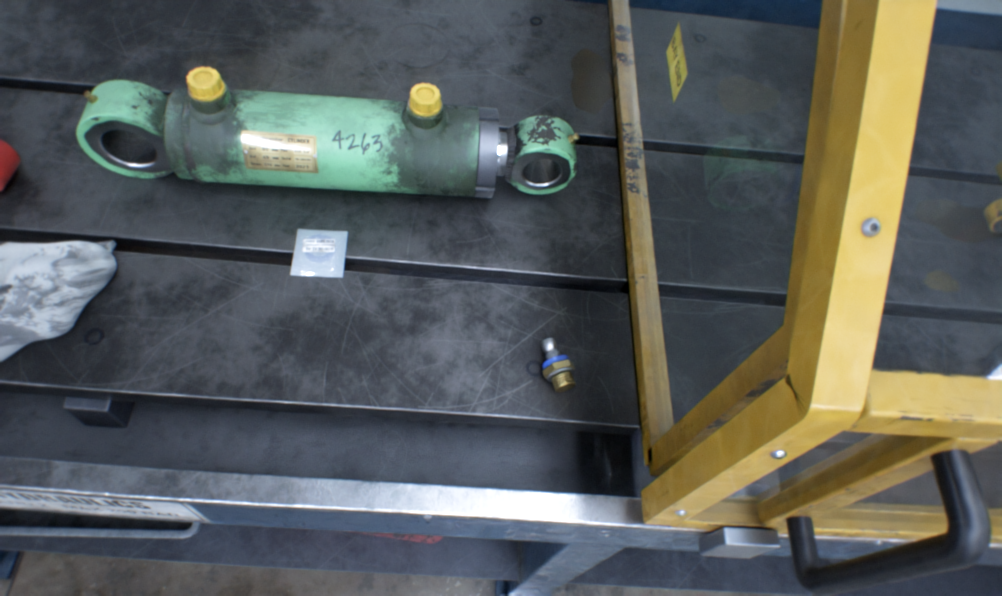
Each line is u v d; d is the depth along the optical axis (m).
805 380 0.306
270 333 0.611
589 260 0.687
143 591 1.235
